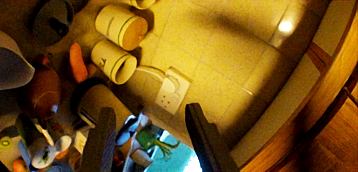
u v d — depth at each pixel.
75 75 0.450
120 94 0.789
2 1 0.170
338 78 0.152
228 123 0.587
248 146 0.440
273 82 0.470
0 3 0.167
